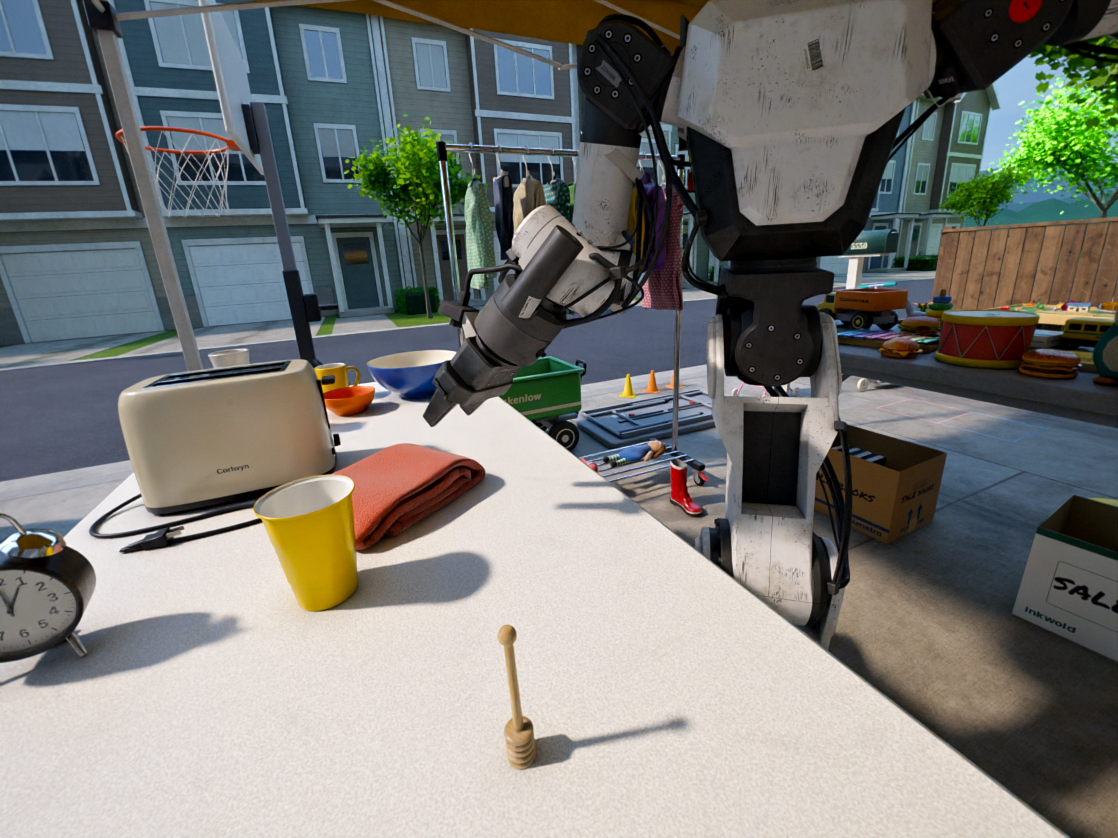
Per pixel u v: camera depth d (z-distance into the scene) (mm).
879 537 1725
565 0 1757
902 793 278
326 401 1088
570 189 1827
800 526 619
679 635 410
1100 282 4151
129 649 424
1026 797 887
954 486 2085
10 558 382
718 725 328
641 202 684
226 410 667
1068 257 4319
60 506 2365
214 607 476
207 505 684
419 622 443
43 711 363
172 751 328
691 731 325
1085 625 1204
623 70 554
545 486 705
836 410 611
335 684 378
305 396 718
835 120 509
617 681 368
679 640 405
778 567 623
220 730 342
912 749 303
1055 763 942
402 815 283
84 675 397
